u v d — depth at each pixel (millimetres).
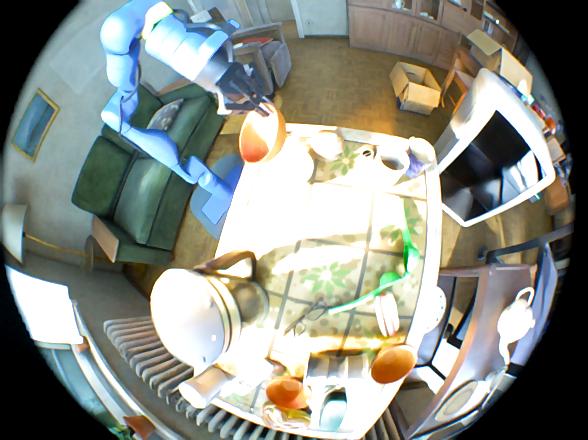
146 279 1229
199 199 988
